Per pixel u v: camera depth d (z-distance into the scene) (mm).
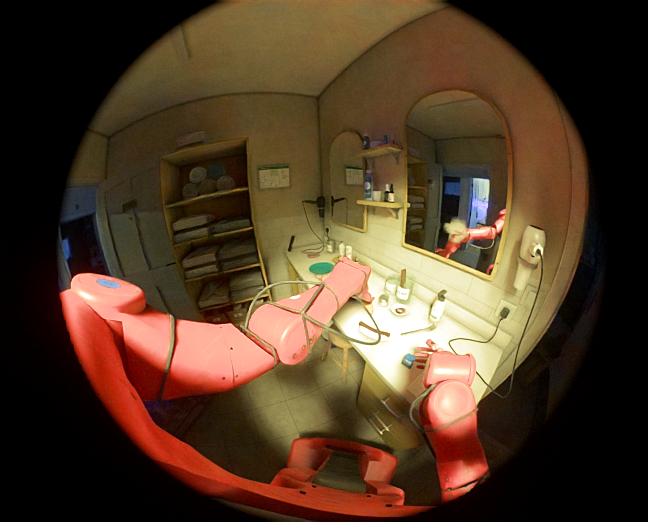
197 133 717
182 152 693
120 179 507
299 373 1179
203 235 969
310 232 1799
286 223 1641
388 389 453
